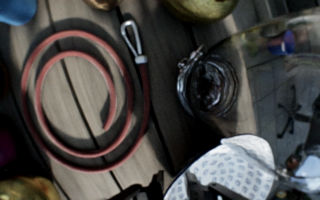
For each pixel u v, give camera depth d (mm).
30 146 178
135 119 215
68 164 191
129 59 201
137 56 196
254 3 941
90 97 195
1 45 146
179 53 218
